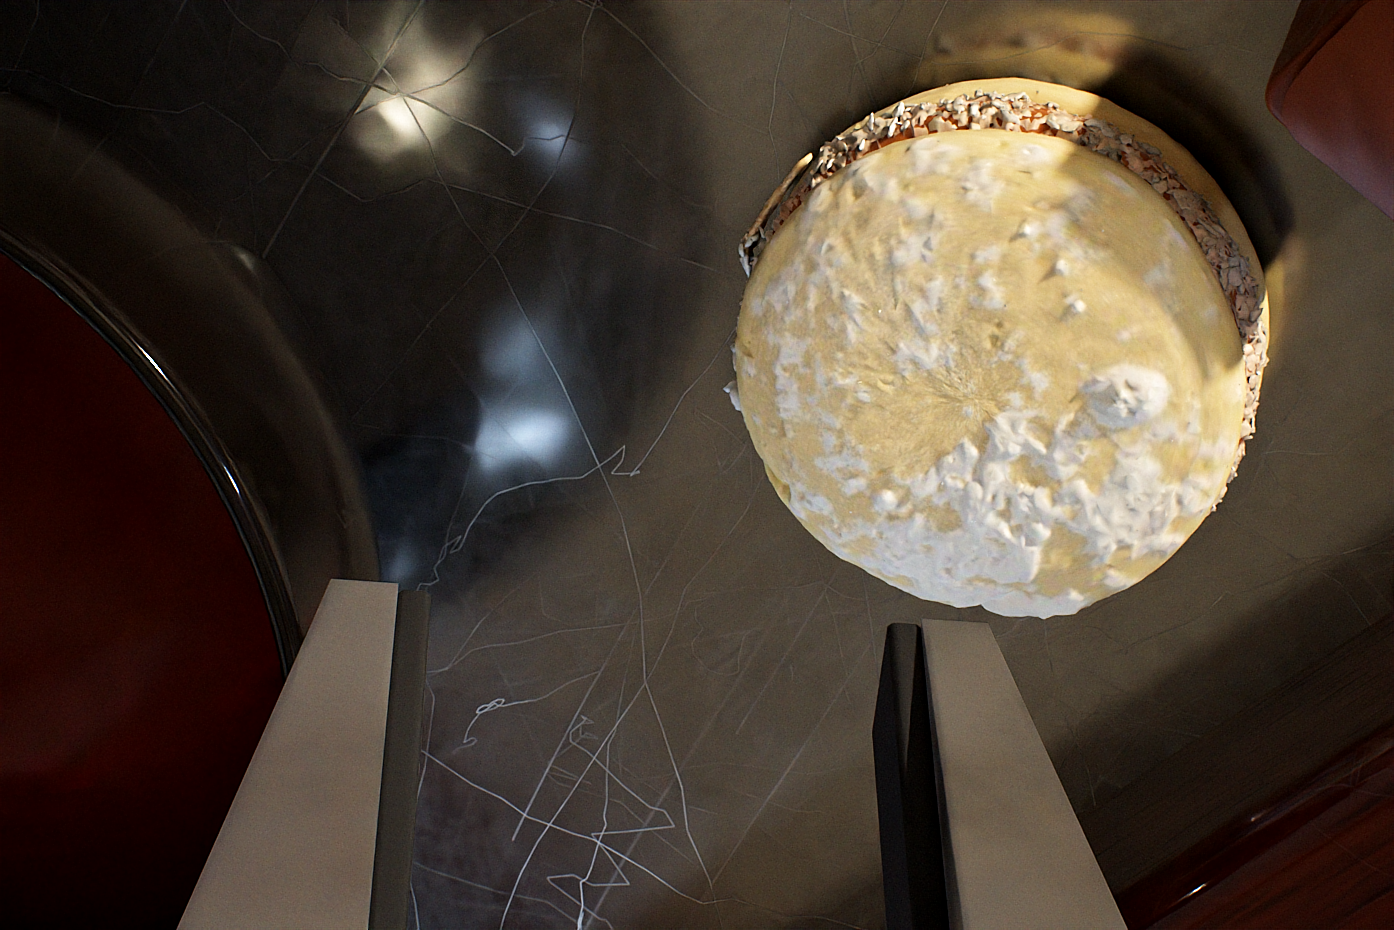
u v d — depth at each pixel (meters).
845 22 0.436
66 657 0.476
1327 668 0.446
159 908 0.455
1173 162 0.424
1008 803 0.224
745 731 0.473
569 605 0.472
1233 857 0.422
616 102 0.447
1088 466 0.419
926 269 0.415
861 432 0.424
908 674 0.238
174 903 0.454
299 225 0.463
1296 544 0.446
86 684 0.476
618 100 0.447
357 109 0.455
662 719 0.475
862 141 0.425
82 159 0.404
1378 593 0.446
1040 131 0.419
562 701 0.478
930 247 0.415
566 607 0.473
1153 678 0.457
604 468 0.464
